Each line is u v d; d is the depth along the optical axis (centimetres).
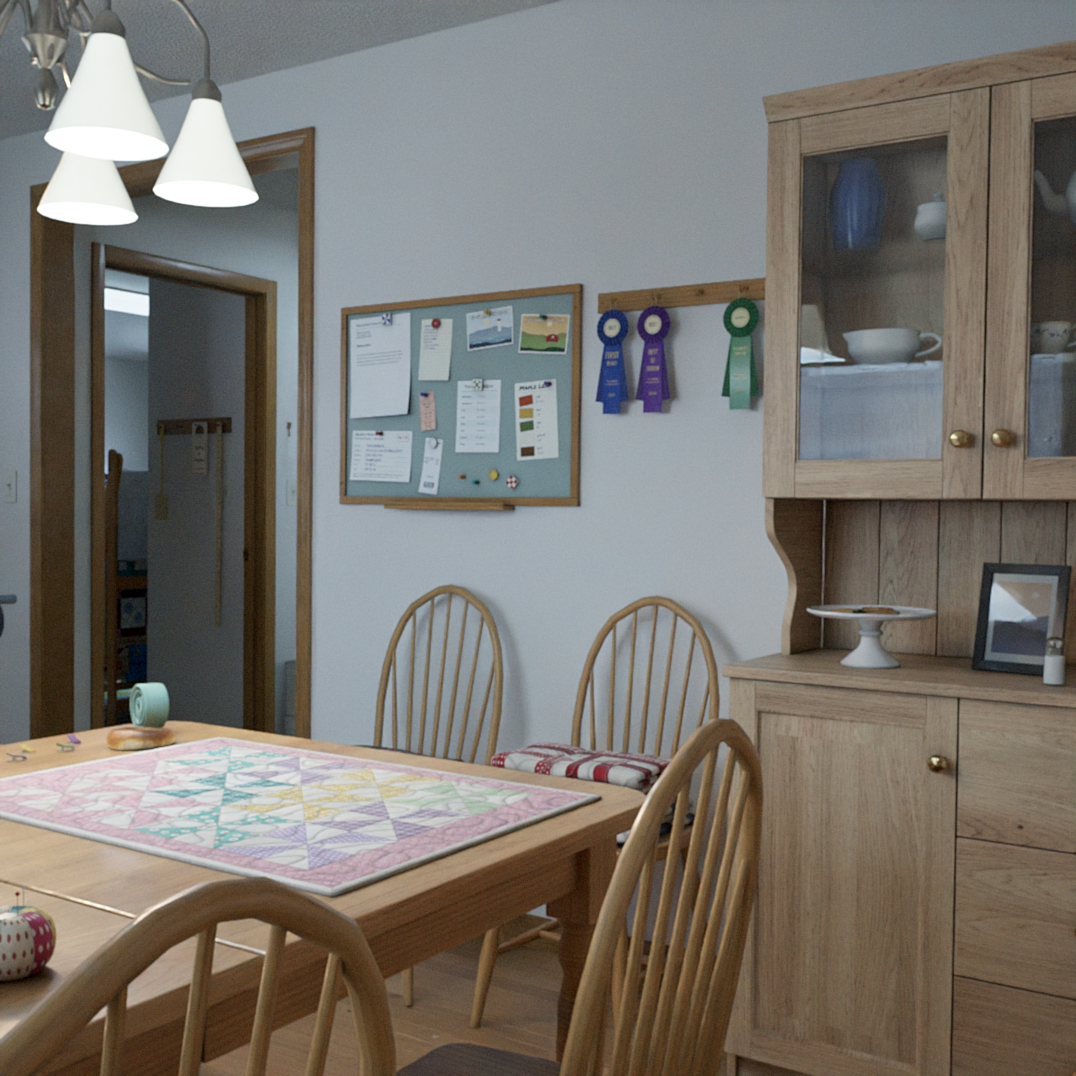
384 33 344.1
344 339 360.6
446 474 342.3
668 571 306.9
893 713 230.8
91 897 122.9
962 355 234.5
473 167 336.7
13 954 99.7
